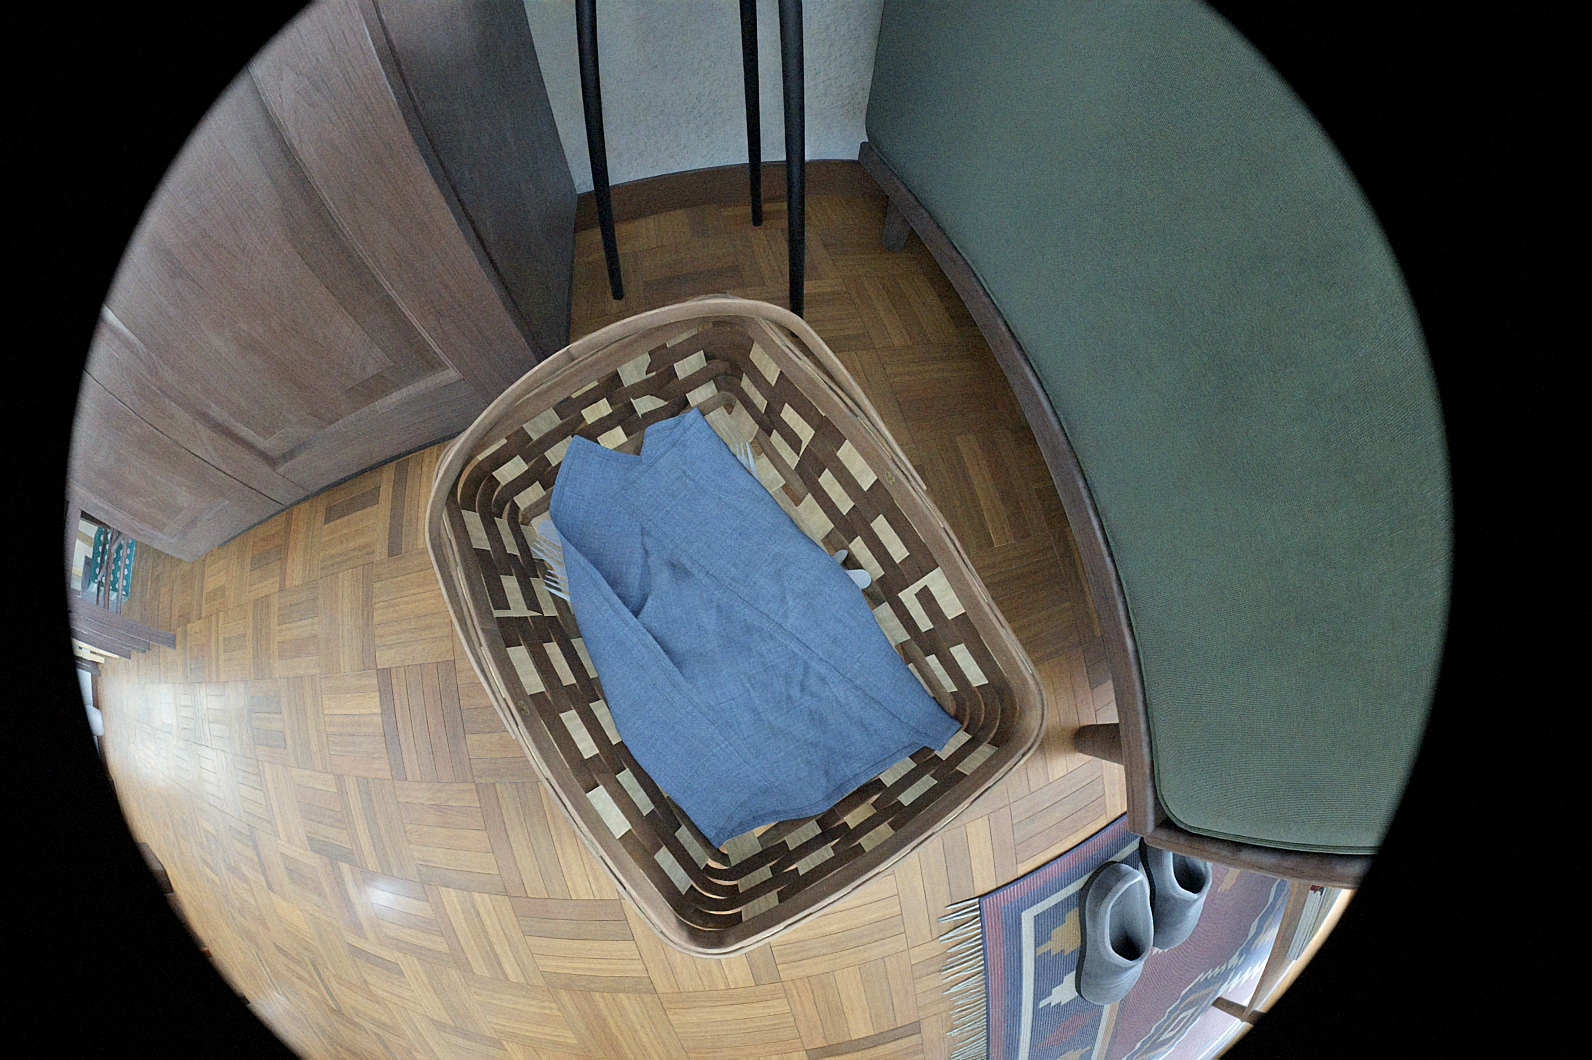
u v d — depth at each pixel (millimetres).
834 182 572
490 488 362
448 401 332
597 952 293
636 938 302
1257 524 121
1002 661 280
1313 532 84
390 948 251
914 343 498
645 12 254
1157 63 56
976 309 350
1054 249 210
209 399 161
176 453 163
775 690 357
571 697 322
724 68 361
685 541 402
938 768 303
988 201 250
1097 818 331
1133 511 215
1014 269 258
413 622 390
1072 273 204
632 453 436
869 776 340
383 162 119
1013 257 253
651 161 489
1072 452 285
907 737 356
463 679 375
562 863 325
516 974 271
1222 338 117
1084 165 151
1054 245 208
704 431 429
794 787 332
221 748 293
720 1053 249
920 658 370
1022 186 209
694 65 349
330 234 141
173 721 271
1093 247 178
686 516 413
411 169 134
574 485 405
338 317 196
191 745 271
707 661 359
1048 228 206
